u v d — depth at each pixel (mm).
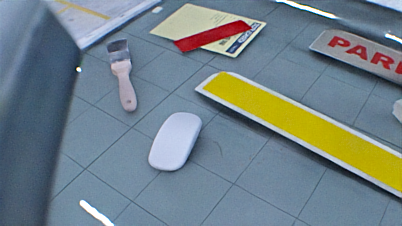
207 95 555
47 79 73
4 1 66
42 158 64
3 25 64
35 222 57
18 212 54
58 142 71
